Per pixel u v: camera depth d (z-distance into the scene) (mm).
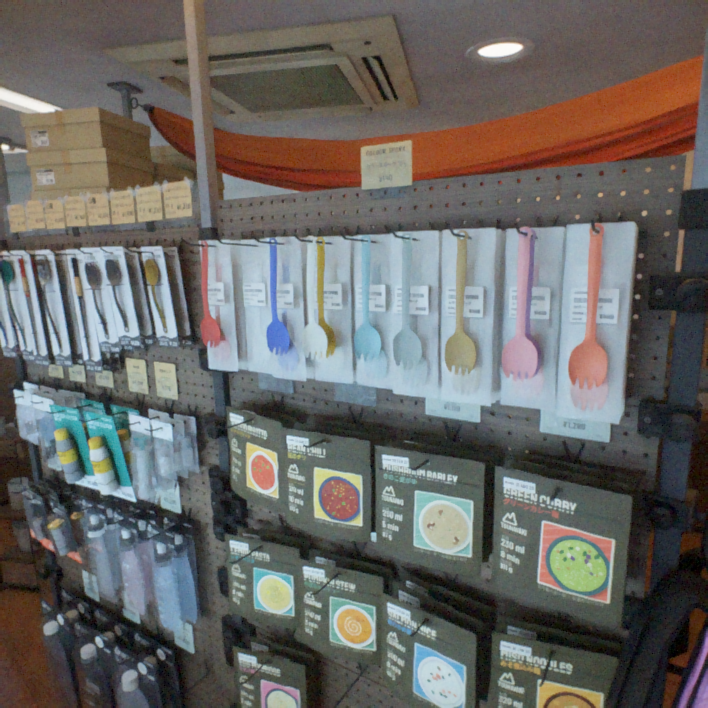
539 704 718
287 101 2168
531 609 788
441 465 716
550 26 1588
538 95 2314
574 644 726
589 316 558
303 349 776
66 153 1548
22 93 2106
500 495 679
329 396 916
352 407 894
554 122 1337
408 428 843
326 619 906
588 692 696
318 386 924
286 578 963
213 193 975
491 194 707
